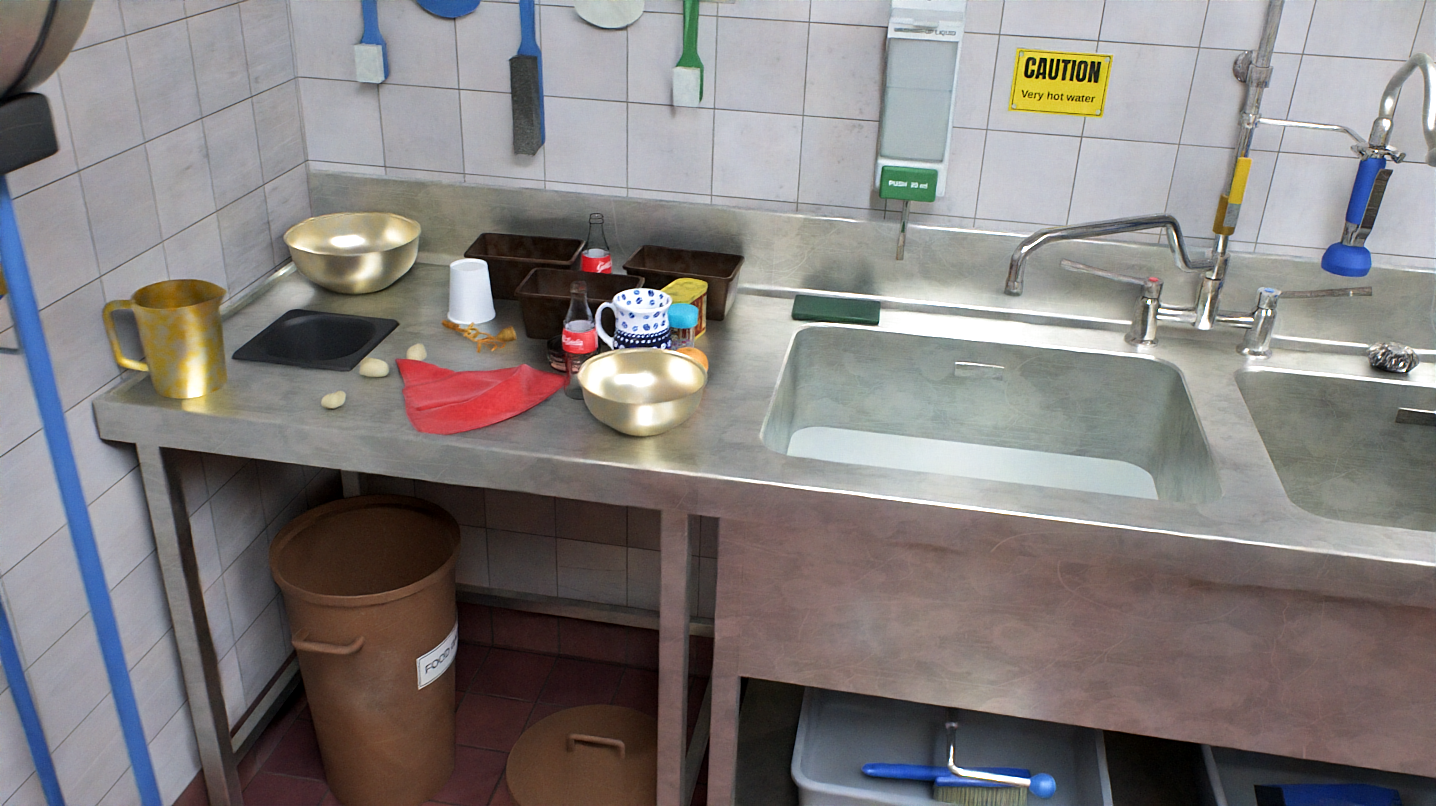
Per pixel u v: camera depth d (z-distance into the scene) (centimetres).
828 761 213.1
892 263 212.5
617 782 229.5
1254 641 159.5
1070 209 205.0
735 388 184.6
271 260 218.2
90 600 125.6
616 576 256.3
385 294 213.2
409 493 256.7
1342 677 159.4
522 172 220.2
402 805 225.5
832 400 213.6
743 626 173.7
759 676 177.1
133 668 191.0
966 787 203.1
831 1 197.3
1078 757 212.7
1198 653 161.8
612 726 243.5
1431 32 183.4
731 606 172.6
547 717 246.8
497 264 208.4
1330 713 162.2
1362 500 203.4
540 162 218.7
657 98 209.6
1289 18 186.1
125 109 174.0
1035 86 196.9
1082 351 201.8
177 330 170.5
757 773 210.4
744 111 207.9
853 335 208.0
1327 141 192.9
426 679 214.4
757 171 212.1
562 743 238.3
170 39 182.4
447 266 226.1
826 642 172.2
